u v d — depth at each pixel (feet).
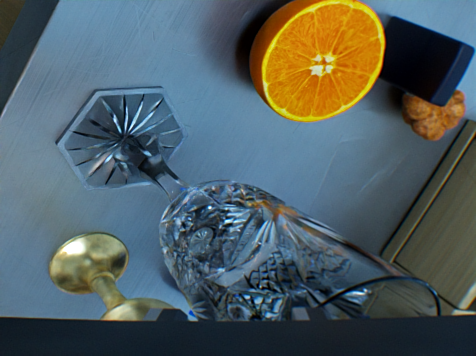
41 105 1.184
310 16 1.158
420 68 1.251
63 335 0.395
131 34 1.187
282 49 1.168
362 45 1.217
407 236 1.561
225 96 1.293
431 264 1.483
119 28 1.176
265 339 0.373
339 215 1.510
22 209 1.248
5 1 1.526
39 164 1.225
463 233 1.444
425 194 1.558
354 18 1.188
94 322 0.417
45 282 1.326
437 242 1.490
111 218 1.316
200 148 1.320
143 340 0.382
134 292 1.405
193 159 1.324
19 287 1.311
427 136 1.369
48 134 1.208
